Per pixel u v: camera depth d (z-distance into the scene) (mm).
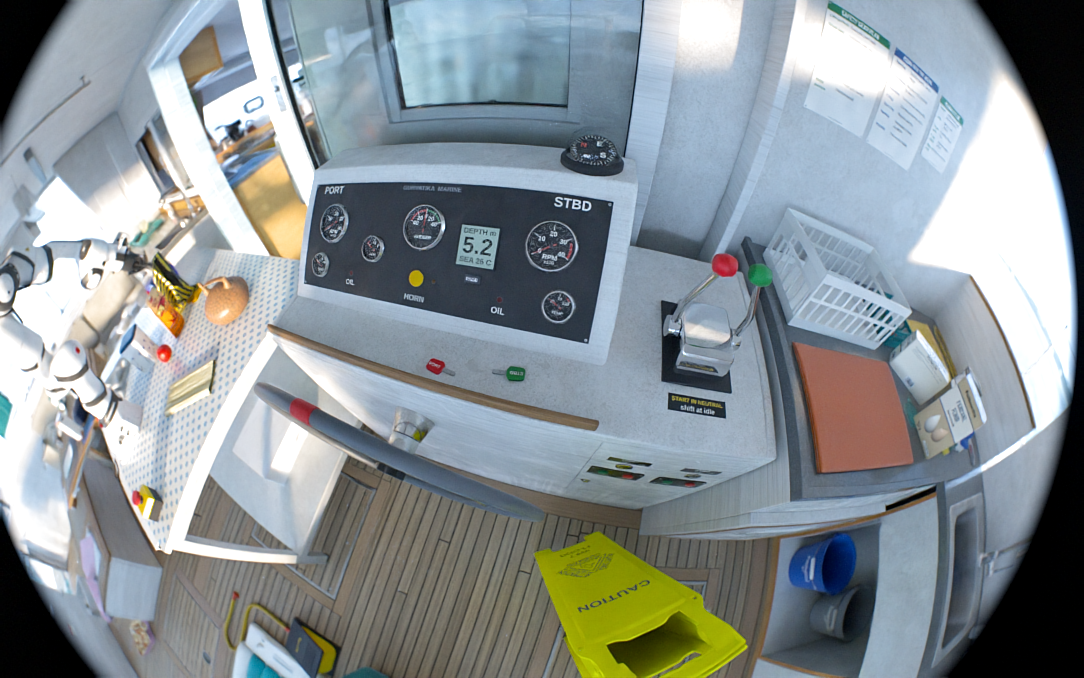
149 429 447
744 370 520
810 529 560
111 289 1205
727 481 586
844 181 485
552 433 510
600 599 479
